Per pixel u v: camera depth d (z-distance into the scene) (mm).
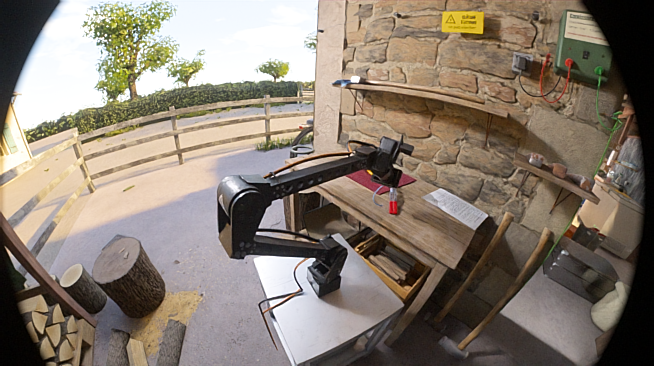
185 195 2315
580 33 225
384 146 611
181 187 2497
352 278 716
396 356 884
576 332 629
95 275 691
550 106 451
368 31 1016
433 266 628
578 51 256
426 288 659
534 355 644
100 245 1320
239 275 1368
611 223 1171
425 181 1084
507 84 580
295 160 1228
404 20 821
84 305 701
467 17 543
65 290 607
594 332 551
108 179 2667
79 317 595
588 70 253
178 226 1775
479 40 593
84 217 1625
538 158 436
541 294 1035
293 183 385
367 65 1141
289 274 721
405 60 934
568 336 637
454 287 1043
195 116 9963
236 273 1381
